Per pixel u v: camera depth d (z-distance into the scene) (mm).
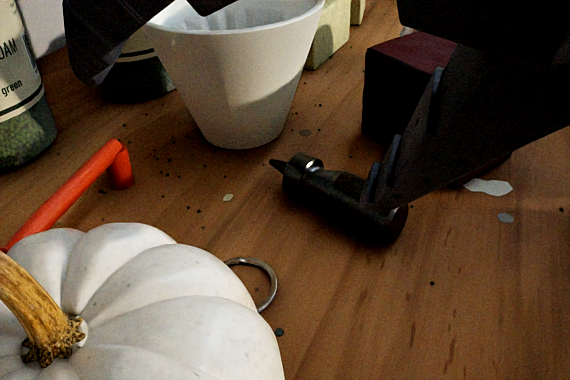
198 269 125
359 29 447
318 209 238
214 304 117
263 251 215
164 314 111
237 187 255
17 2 396
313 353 172
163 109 332
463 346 172
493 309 185
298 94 342
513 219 226
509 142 80
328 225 228
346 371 166
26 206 250
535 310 184
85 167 229
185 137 300
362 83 353
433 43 267
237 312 119
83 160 283
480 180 251
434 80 91
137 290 115
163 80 343
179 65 241
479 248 211
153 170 272
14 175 273
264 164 271
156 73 337
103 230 129
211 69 236
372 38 427
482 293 191
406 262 206
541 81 66
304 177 229
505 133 78
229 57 229
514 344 172
